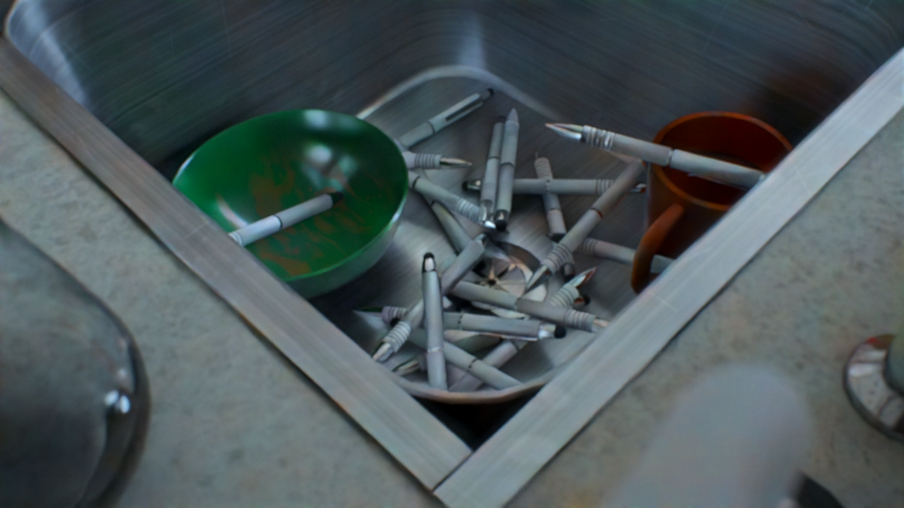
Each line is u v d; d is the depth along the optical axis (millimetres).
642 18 546
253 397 277
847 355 276
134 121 532
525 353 517
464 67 695
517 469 254
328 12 600
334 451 263
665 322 286
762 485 69
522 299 510
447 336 528
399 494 253
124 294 308
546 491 251
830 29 457
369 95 669
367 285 557
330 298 552
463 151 636
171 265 316
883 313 286
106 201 340
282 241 581
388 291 553
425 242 579
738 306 291
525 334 495
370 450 263
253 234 525
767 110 514
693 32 523
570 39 602
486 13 652
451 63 696
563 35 605
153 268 316
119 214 335
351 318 541
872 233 308
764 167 517
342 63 633
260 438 267
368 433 265
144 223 329
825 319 285
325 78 628
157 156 557
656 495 68
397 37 660
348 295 553
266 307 299
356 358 283
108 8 485
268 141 589
